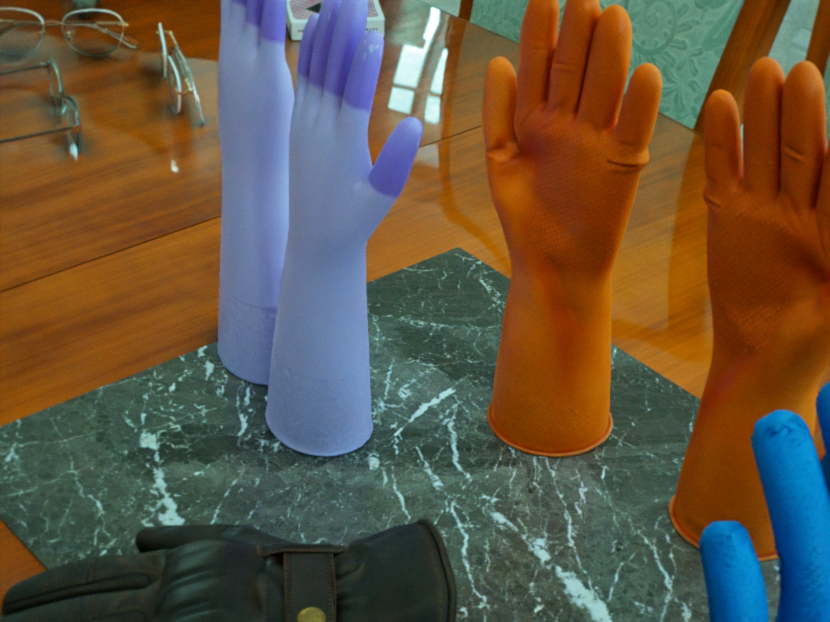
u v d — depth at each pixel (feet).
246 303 3.695
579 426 3.565
